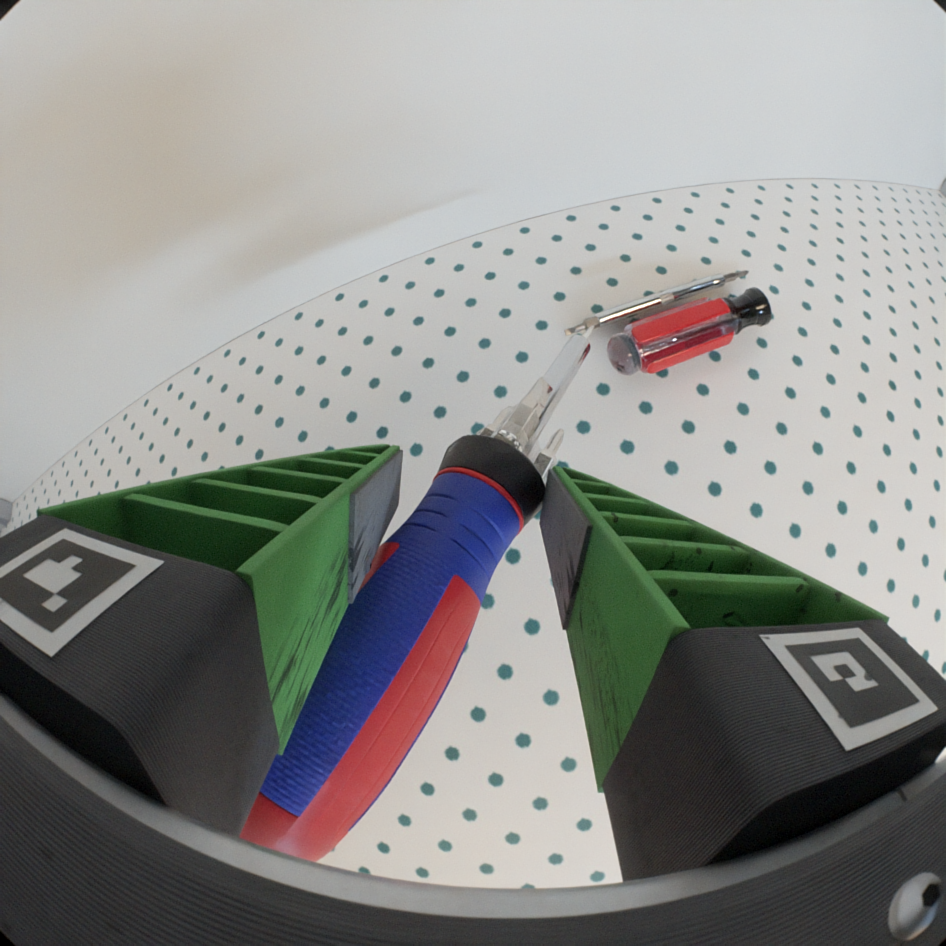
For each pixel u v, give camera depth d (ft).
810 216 1.061
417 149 0.959
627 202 1.215
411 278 1.279
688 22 0.601
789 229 1.060
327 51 0.624
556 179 1.134
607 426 0.990
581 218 1.224
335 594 0.233
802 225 1.055
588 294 1.120
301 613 0.179
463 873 0.716
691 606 0.178
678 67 0.757
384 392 1.155
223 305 1.243
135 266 0.957
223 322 1.308
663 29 0.639
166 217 0.870
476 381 1.103
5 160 0.368
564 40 0.695
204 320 1.266
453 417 1.083
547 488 0.390
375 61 0.686
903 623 0.655
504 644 0.886
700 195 1.172
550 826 0.727
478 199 1.161
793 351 0.937
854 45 0.448
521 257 1.213
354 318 1.275
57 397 1.232
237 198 0.922
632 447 0.961
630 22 0.630
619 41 0.693
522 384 1.072
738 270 1.048
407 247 1.272
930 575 0.661
